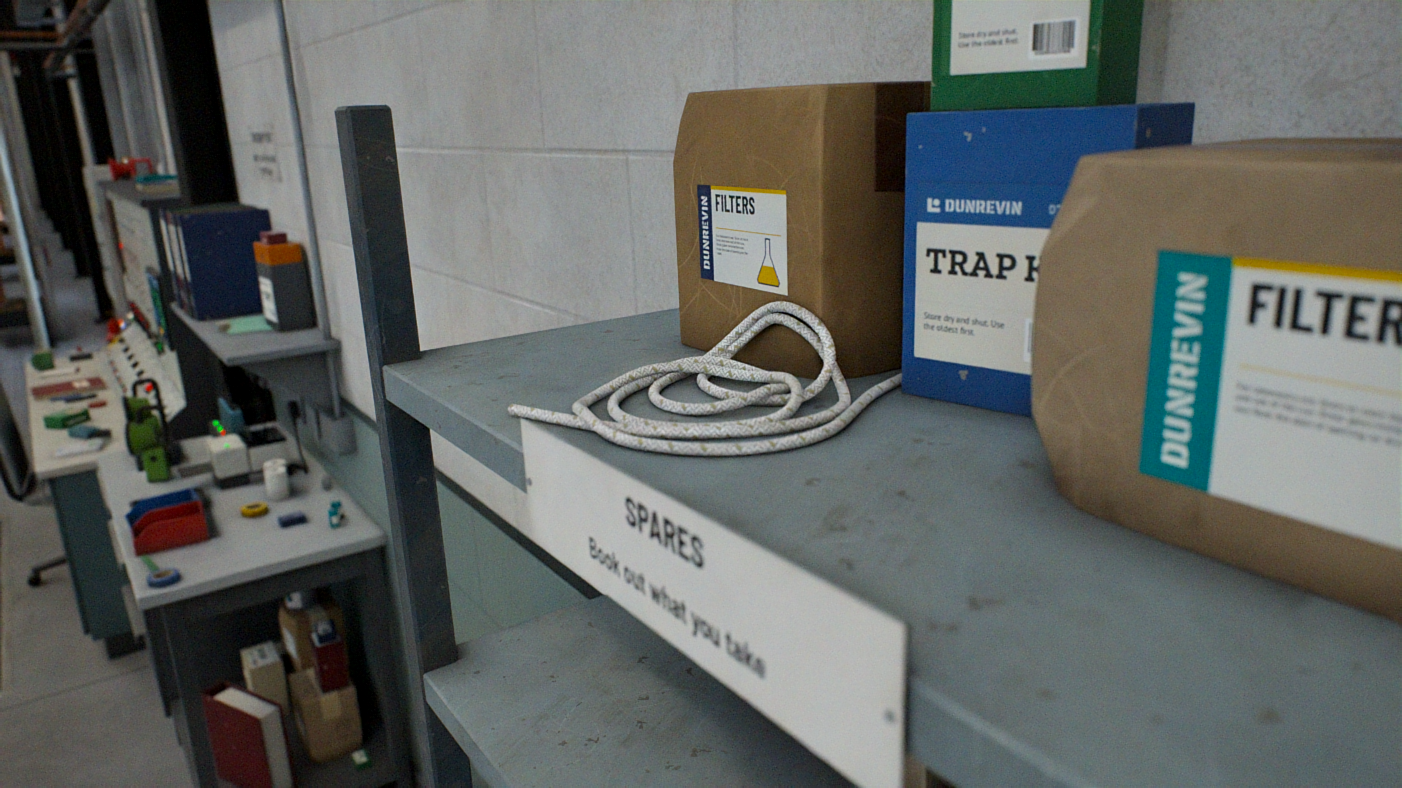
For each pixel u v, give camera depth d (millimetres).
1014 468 515
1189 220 386
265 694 2891
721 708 797
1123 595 380
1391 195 328
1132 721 303
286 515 2569
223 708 2556
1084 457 448
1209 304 385
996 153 572
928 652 346
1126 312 416
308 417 2731
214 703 2574
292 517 2554
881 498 482
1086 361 436
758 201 695
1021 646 347
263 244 2613
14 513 5040
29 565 4420
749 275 720
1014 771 297
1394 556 348
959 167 590
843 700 356
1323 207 346
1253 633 350
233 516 2636
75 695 3378
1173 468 411
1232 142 506
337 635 2702
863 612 337
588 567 521
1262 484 382
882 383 654
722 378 710
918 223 617
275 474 2716
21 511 5063
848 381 689
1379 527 350
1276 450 375
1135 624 359
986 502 473
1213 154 417
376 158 752
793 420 583
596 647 896
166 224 2960
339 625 2911
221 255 2825
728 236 732
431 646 864
